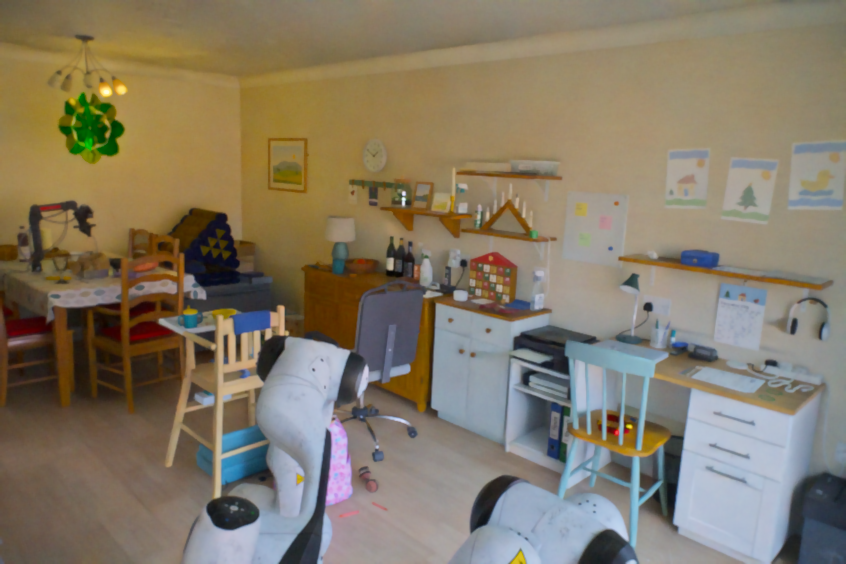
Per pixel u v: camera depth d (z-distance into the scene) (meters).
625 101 3.300
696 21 2.968
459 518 2.903
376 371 3.453
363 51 4.283
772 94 2.806
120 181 5.423
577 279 3.618
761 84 2.833
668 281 3.235
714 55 2.962
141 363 4.848
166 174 5.697
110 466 3.240
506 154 3.885
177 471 3.219
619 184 3.372
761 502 2.541
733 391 2.593
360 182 4.897
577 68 3.478
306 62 4.874
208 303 5.062
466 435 3.806
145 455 3.375
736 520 2.625
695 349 3.079
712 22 2.929
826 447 2.798
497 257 3.889
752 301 2.943
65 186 5.124
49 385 4.313
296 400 1.007
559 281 3.706
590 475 3.237
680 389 3.169
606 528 0.733
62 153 5.070
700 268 2.901
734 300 3.000
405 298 3.354
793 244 2.808
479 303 3.828
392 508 2.962
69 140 4.172
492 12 3.057
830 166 2.675
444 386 3.922
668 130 3.154
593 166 3.471
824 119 2.675
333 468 2.926
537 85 3.674
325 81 5.103
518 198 3.761
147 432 3.654
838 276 2.698
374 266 4.672
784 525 2.653
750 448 2.550
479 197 4.075
